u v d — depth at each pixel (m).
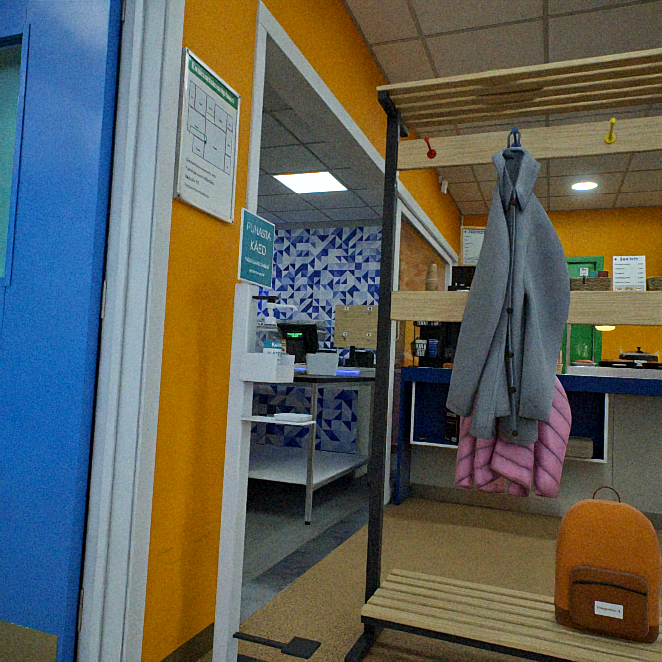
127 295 1.519
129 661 1.465
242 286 1.674
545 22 2.854
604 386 3.483
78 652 1.501
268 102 3.882
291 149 4.710
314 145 4.599
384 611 1.743
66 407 1.508
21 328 1.582
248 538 2.993
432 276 4.326
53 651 1.466
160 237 1.529
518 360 1.702
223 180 1.807
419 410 4.067
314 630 1.999
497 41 3.041
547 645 1.582
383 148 3.497
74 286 1.527
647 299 1.704
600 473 3.739
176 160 1.591
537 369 1.657
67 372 1.515
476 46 3.097
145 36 1.556
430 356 4.095
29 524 1.524
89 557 1.503
